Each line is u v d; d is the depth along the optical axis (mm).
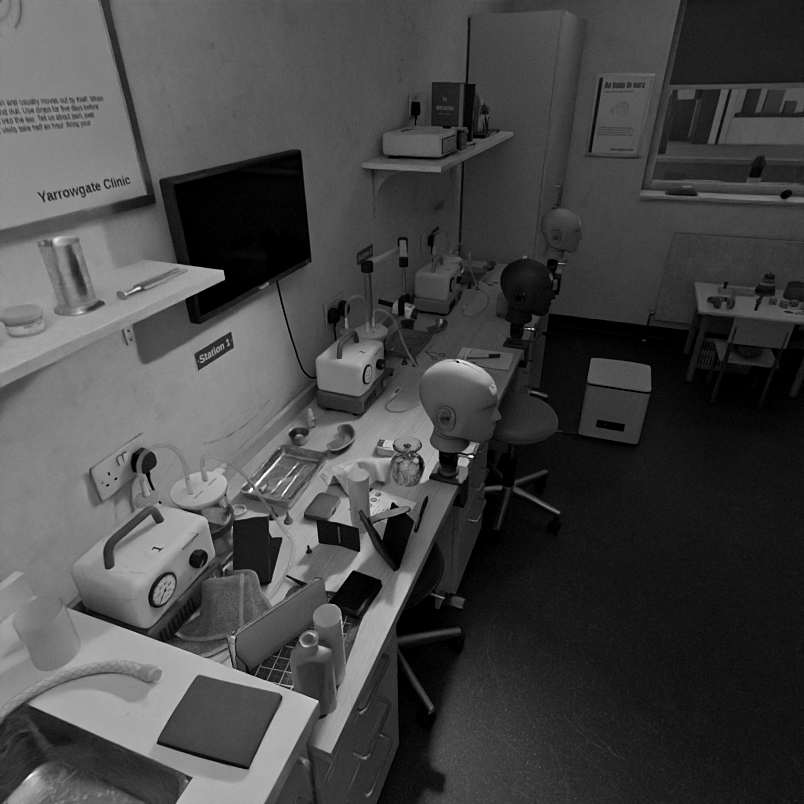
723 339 3871
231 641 1002
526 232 3267
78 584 1080
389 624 1178
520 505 2635
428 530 1414
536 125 2993
